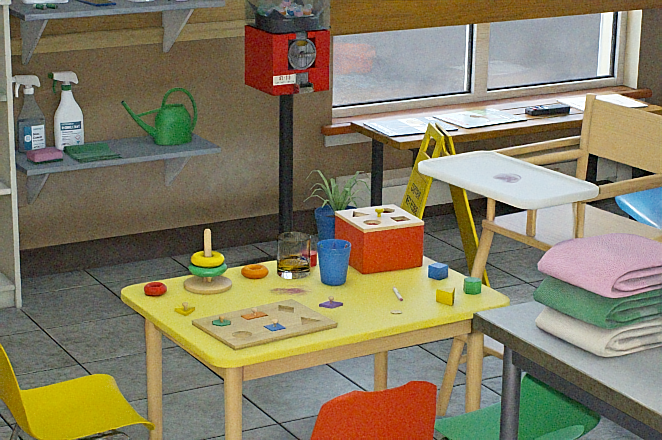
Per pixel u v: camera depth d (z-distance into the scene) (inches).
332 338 140.14
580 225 154.19
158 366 152.82
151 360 152.48
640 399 92.07
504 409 106.47
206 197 225.08
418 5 231.59
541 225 163.83
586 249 99.79
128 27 212.59
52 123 210.86
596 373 95.76
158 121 212.04
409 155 240.19
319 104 230.16
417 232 158.06
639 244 101.67
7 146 197.96
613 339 98.20
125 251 220.89
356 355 144.89
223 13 218.90
